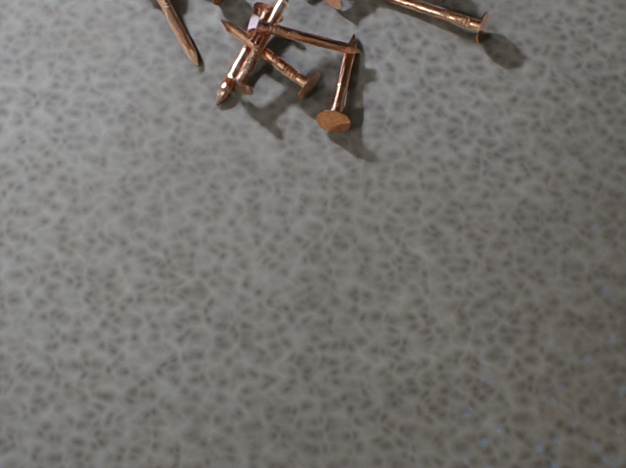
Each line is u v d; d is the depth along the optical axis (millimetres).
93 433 407
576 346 420
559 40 464
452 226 435
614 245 433
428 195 440
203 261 430
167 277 427
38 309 423
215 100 453
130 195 438
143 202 438
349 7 468
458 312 424
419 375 416
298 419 410
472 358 418
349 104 453
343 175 442
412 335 421
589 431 409
